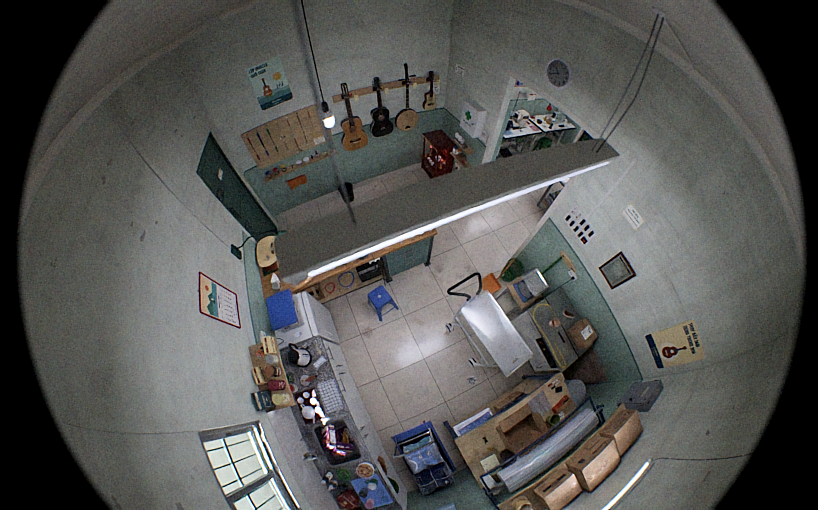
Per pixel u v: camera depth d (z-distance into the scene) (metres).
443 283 3.181
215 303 1.302
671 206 0.958
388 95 2.724
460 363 2.693
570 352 2.016
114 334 0.394
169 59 0.829
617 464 0.724
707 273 0.744
